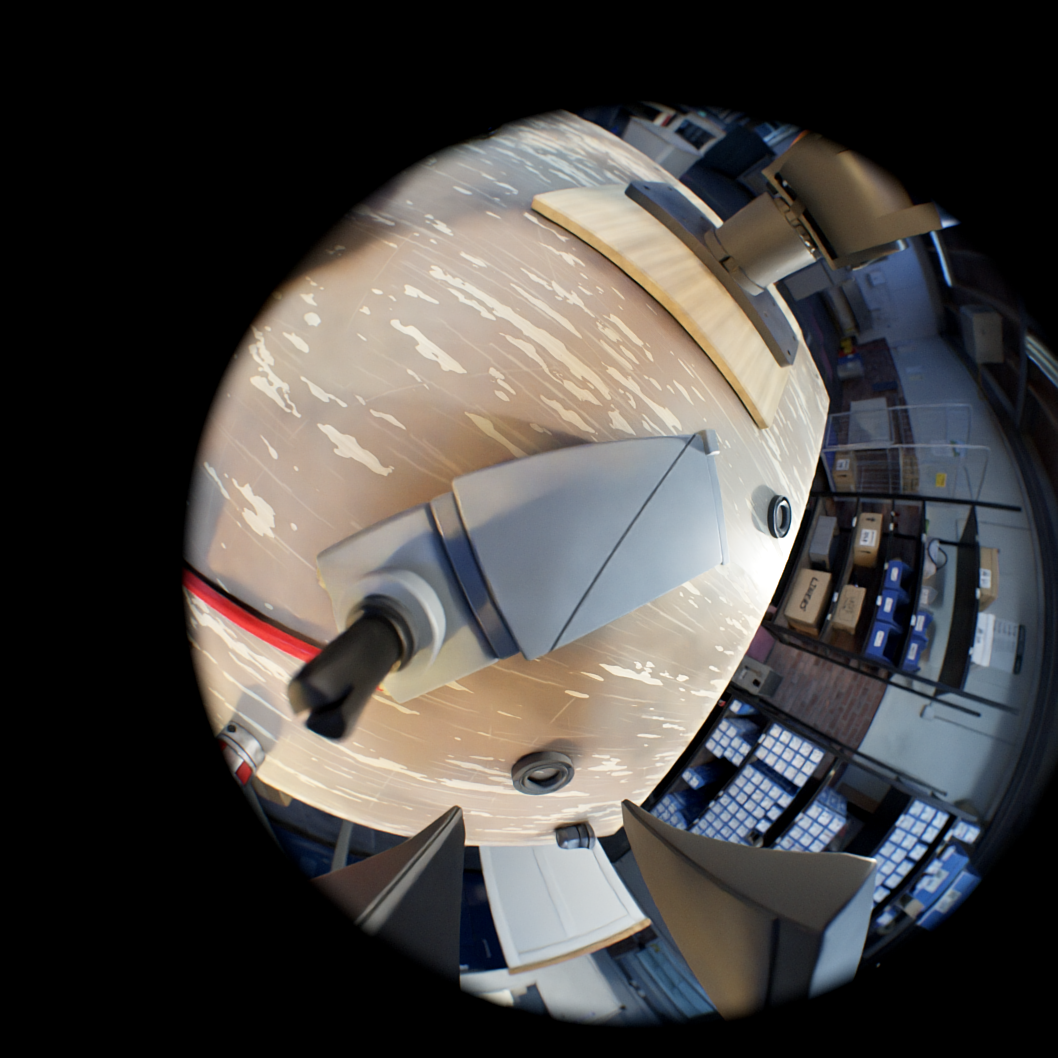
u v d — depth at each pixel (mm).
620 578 58
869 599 1567
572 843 101
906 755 800
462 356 54
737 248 67
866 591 1620
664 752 157
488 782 83
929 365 1540
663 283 77
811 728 1307
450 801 69
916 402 1734
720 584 151
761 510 166
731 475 141
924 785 486
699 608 144
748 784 1042
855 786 943
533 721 95
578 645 103
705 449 66
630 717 129
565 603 52
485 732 82
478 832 77
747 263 76
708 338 101
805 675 1696
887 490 1692
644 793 158
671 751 162
